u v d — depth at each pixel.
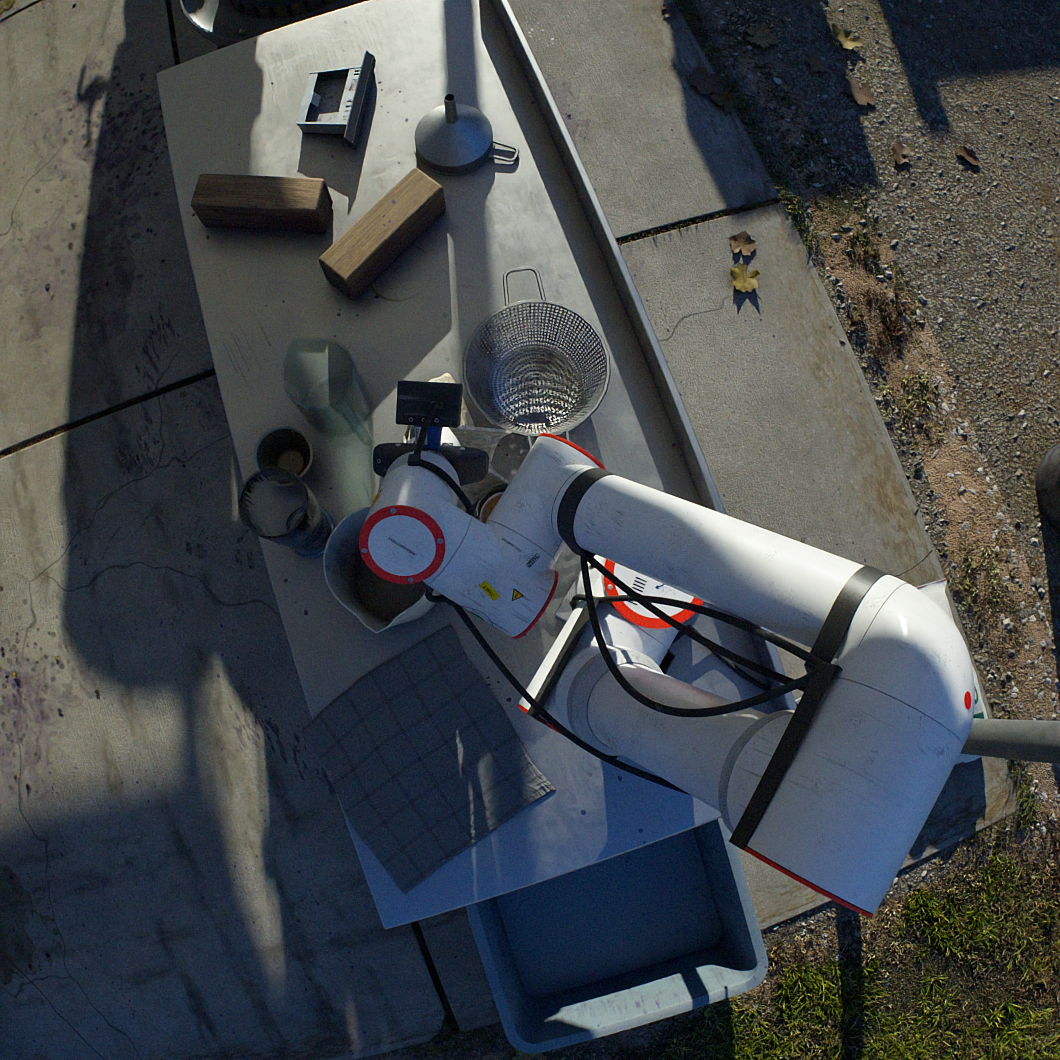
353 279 1.206
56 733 1.964
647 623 0.958
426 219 1.255
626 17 2.362
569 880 1.919
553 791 1.137
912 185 2.270
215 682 1.997
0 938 1.855
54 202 2.235
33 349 2.149
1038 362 2.177
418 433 0.940
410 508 0.790
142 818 1.932
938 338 2.185
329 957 1.880
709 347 2.164
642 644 0.961
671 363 2.155
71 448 2.099
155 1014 1.837
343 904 1.905
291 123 1.321
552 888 1.915
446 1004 1.868
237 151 1.311
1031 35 2.415
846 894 0.545
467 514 0.850
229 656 2.009
